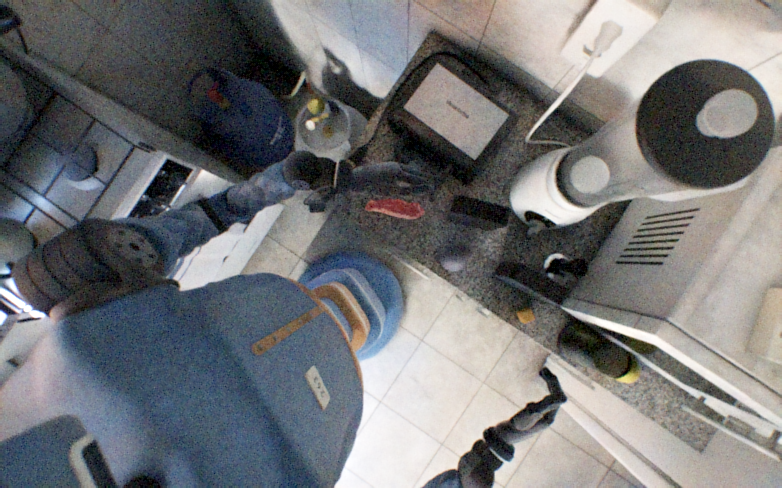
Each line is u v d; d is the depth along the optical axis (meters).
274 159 1.417
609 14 0.423
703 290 0.420
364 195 0.705
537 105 0.701
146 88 1.211
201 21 1.243
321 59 1.237
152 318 0.334
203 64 1.361
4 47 0.730
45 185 0.730
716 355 0.420
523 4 0.532
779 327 0.393
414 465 1.536
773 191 0.421
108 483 0.180
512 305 0.692
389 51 0.901
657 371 0.662
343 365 0.613
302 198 1.577
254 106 1.201
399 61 0.916
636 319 0.469
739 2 0.370
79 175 0.701
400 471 1.537
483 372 1.539
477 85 0.611
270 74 1.594
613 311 0.522
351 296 1.080
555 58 0.589
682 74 0.321
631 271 0.542
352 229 1.568
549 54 0.589
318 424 0.428
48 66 0.856
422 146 0.645
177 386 0.301
